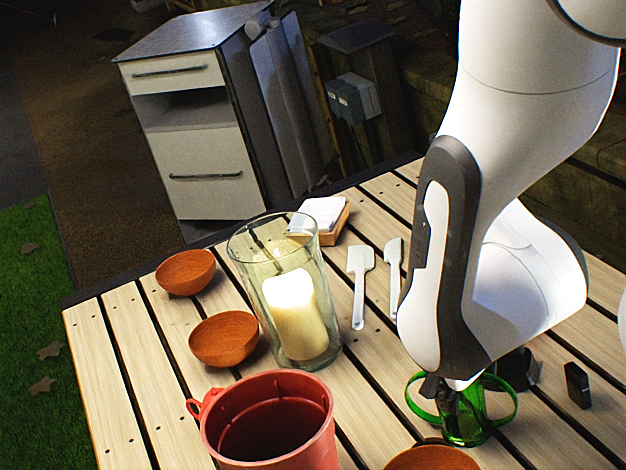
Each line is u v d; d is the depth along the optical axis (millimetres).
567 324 1196
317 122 2977
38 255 3829
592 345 1144
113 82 6028
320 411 1029
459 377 746
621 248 1795
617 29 446
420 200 682
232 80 2716
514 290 733
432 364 746
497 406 1101
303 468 937
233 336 1404
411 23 2950
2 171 5052
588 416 1039
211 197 3008
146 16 7668
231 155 2851
